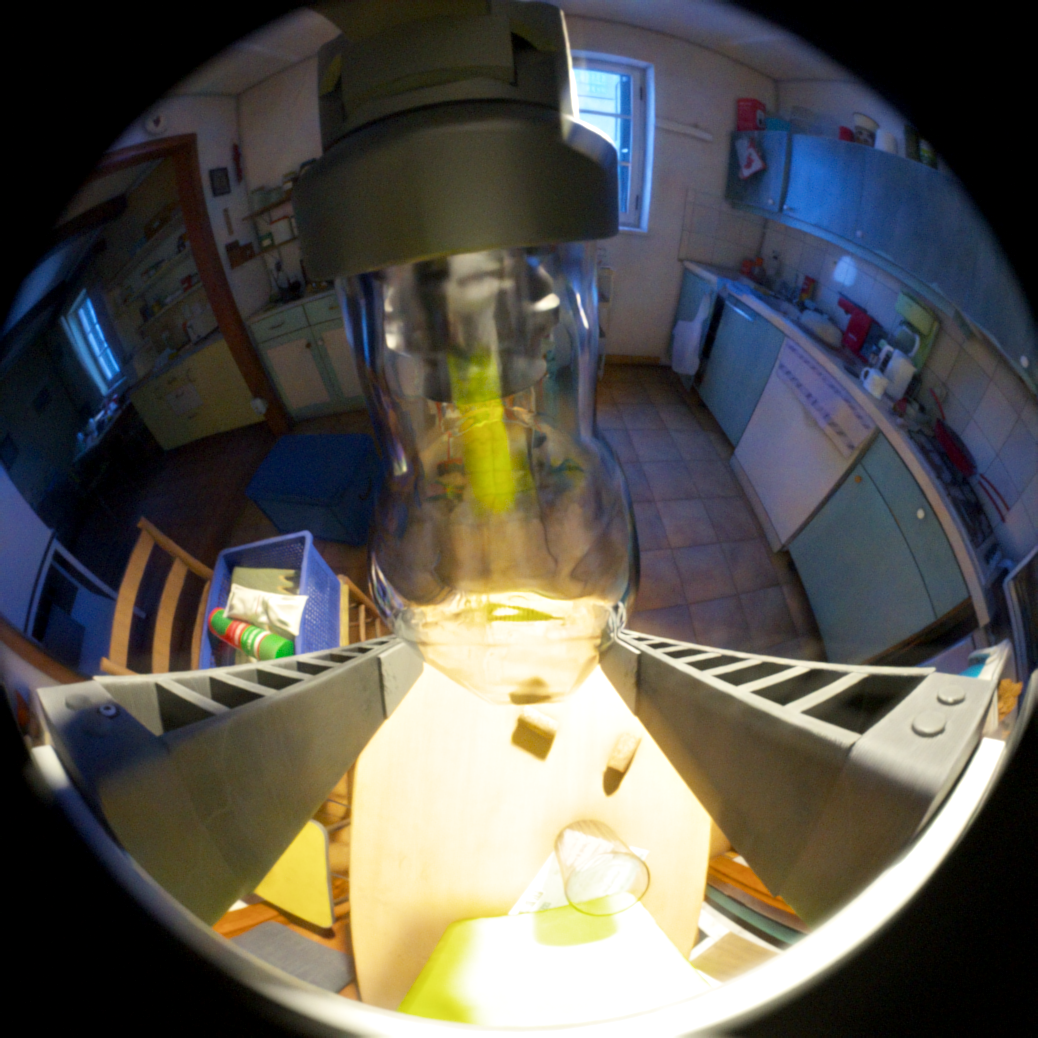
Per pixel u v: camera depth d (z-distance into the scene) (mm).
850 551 812
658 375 2205
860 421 704
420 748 322
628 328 2071
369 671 64
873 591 681
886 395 684
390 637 91
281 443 1393
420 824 260
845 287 891
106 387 1494
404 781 294
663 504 1494
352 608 918
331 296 1365
